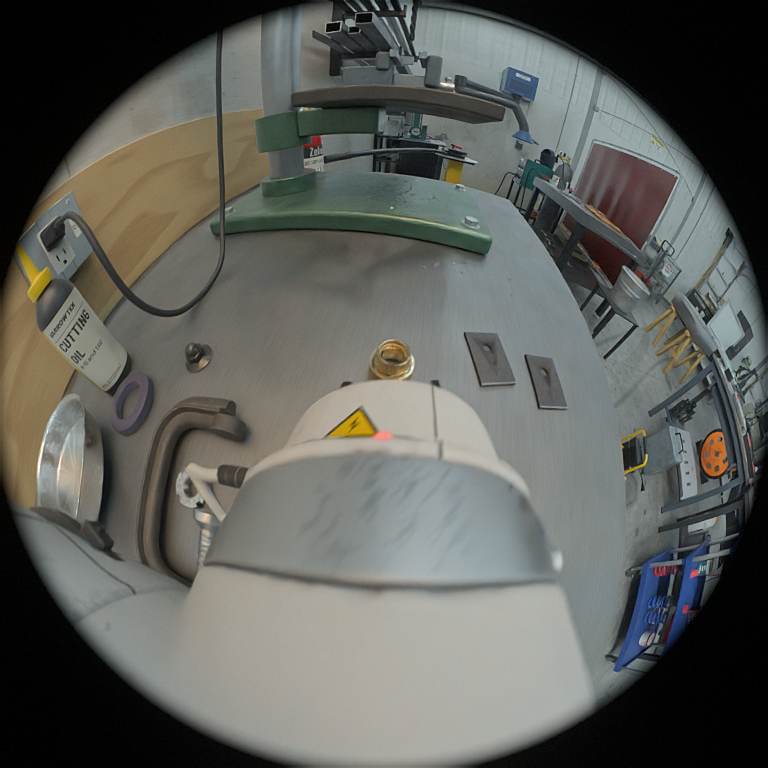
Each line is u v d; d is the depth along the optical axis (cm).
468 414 7.7
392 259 24.5
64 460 8.8
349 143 91.1
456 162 98.3
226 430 12.1
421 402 7.3
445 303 21.4
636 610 36.5
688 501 55.0
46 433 7.1
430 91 11.0
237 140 29.8
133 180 13.7
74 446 10.0
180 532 10.5
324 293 21.2
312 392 16.2
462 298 22.0
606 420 16.3
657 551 63.7
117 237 16.8
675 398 91.4
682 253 166.0
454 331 19.7
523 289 24.1
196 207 31.1
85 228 5.5
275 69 9.9
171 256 26.9
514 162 229.9
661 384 140.1
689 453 80.4
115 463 11.6
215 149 26.1
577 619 7.8
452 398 8.2
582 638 6.6
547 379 17.6
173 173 20.8
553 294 24.6
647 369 147.2
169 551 9.6
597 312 167.3
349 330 19.0
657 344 174.8
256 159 39.8
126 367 15.2
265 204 27.9
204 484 8.0
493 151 225.9
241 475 7.4
